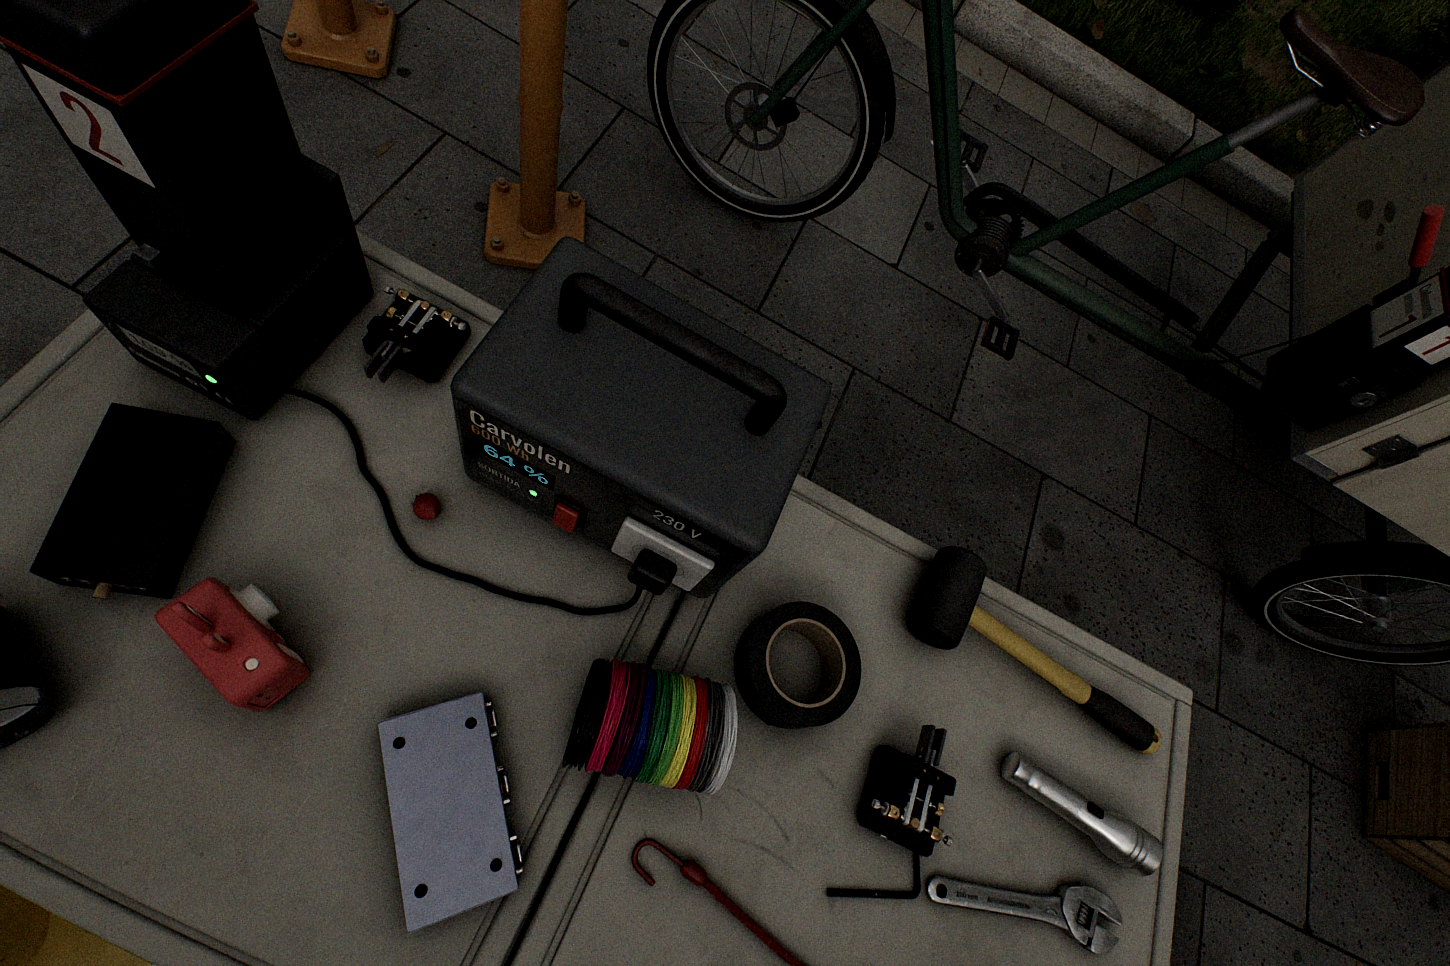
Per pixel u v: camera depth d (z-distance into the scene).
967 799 0.680
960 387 1.871
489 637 0.610
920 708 0.702
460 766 0.545
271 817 0.520
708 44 2.096
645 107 1.924
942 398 1.841
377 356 0.632
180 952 0.477
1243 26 2.928
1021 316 2.047
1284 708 1.776
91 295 0.529
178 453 0.558
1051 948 0.650
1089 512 1.837
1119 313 1.665
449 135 1.700
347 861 0.523
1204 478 2.009
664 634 0.666
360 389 0.660
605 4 2.031
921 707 0.702
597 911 0.557
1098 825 0.674
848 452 1.688
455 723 0.555
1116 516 1.859
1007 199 1.626
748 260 1.826
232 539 0.582
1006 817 0.685
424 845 0.519
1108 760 0.741
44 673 0.513
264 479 0.606
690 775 0.542
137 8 0.358
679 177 1.865
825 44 1.375
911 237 2.040
